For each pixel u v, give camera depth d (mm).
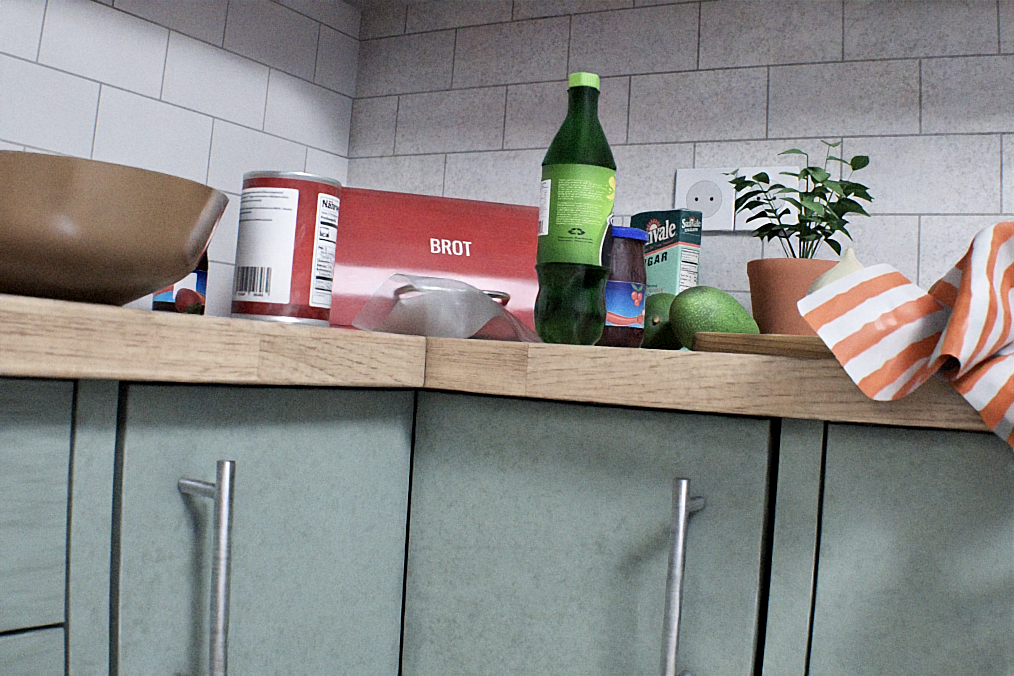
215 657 584
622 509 743
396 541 817
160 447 601
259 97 1463
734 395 672
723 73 1356
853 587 657
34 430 520
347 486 762
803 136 1294
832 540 668
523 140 1493
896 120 1238
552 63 1485
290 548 705
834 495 671
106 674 556
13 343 470
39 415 523
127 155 1252
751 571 692
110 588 574
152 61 1282
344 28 1630
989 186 1175
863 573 655
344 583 758
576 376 729
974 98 1194
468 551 801
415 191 1576
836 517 669
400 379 760
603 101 1438
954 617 623
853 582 658
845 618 657
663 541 725
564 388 732
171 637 603
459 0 1578
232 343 607
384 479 803
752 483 699
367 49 1656
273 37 1485
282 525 698
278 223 723
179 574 612
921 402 614
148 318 549
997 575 613
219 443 646
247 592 666
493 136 1519
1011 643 603
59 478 534
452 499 813
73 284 611
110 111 1225
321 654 732
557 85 1476
